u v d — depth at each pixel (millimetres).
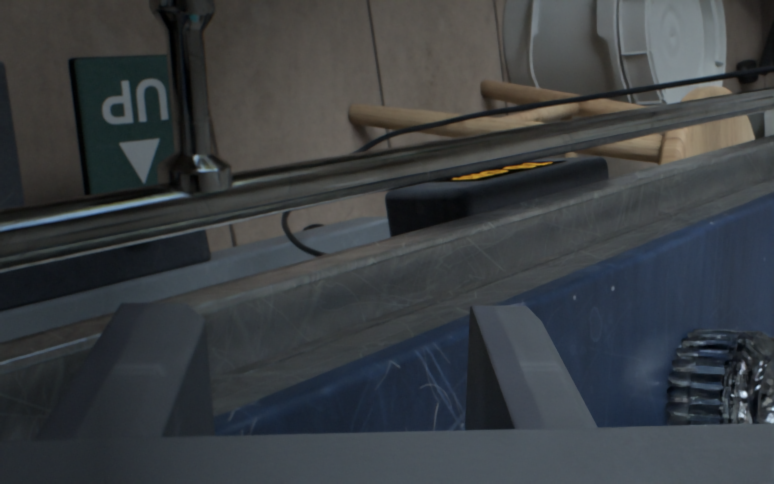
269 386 339
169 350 112
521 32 1677
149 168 982
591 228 577
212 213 333
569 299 448
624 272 490
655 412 529
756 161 791
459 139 451
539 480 70
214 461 67
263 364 368
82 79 904
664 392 537
